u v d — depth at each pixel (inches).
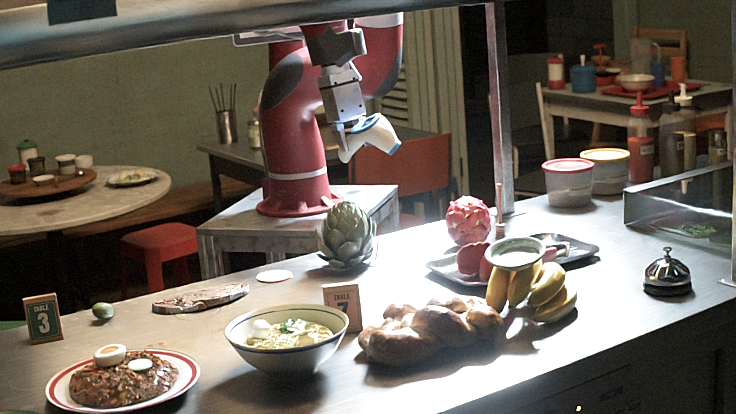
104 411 54.76
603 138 288.18
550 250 74.81
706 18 224.08
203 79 186.57
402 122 201.69
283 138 93.56
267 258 108.25
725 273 70.58
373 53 91.45
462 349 61.78
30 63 49.39
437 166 140.85
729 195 89.93
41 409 57.22
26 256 174.72
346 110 77.48
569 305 64.91
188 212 174.43
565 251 76.32
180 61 183.50
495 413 56.10
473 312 61.15
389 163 137.17
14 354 65.70
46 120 172.26
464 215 79.12
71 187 133.50
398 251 81.49
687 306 65.28
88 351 65.53
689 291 67.84
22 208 131.22
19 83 168.43
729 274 70.31
